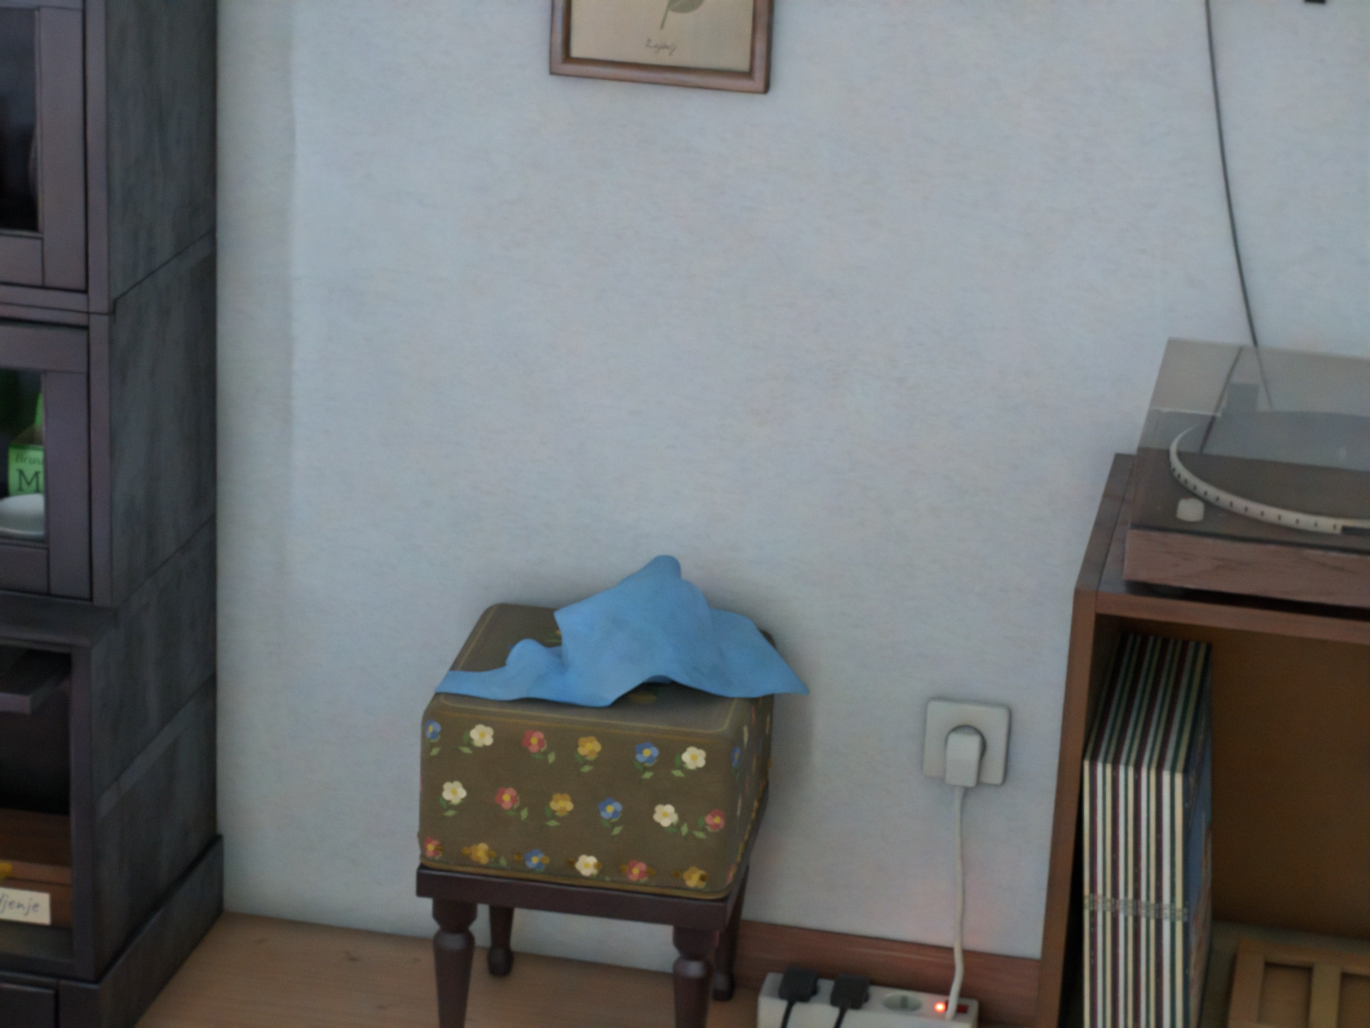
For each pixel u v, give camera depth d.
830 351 3.317
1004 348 3.280
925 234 3.260
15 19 3.365
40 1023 3.315
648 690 3.241
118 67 3.082
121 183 3.123
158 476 3.312
